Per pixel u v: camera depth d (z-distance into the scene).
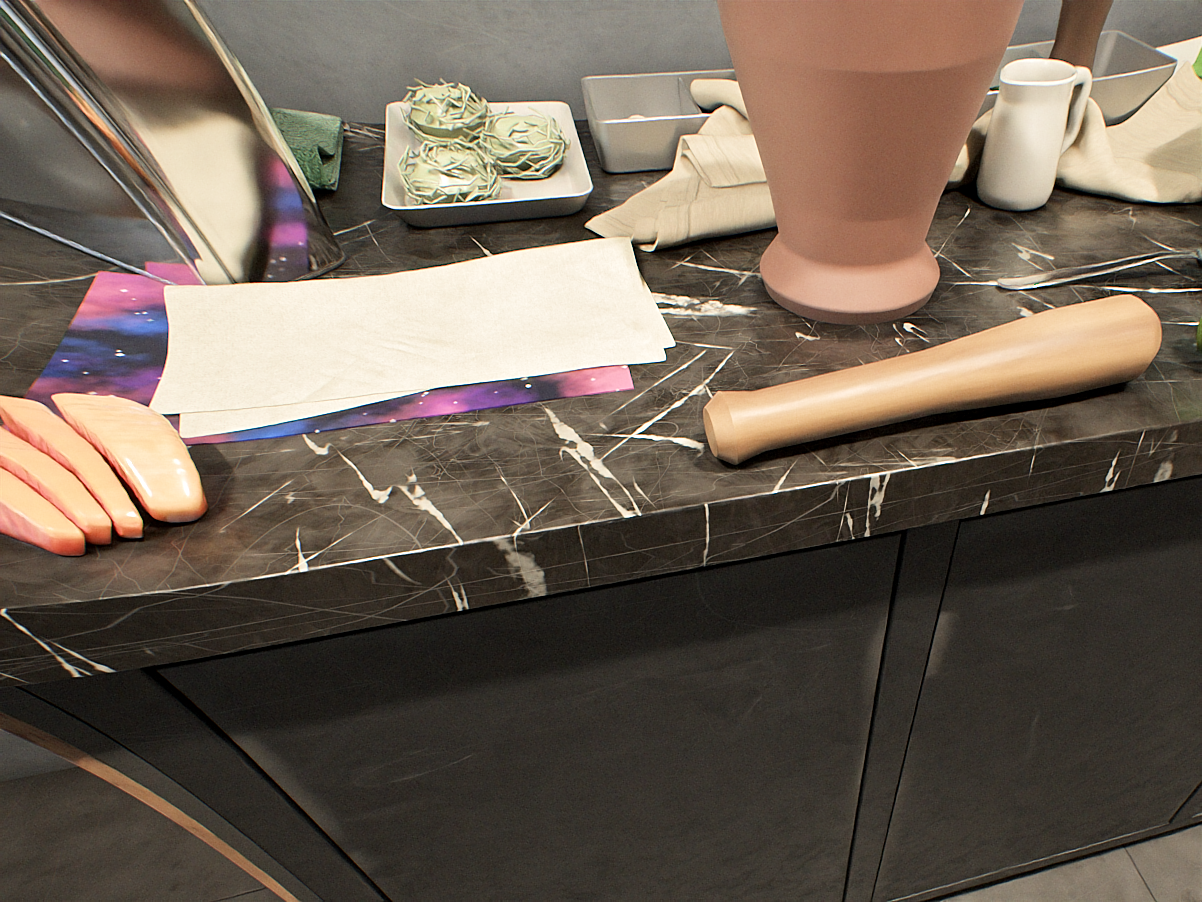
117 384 0.495
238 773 0.542
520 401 0.498
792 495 0.452
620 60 0.819
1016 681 0.750
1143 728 0.913
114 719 0.479
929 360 0.462
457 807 0.649
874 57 0.427
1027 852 1.122
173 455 0.411
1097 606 0.691
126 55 0.502
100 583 0.391
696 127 0.732
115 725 0.483
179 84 0.517
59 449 0.405
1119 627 0.728
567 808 0.697
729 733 0.680
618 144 0.725
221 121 0.533
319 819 0.610
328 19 0.760
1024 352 0.469
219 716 0.502
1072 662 0.753
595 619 0.530
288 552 0.408
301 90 0.785
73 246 0.589
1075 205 0.718
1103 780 0.998
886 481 0.464
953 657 0.688
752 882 0.931
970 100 0.473
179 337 0.523
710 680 0.616
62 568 0.397
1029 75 0.677
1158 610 0.725
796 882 0.969
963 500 0.495
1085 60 0.735
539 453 0.465
